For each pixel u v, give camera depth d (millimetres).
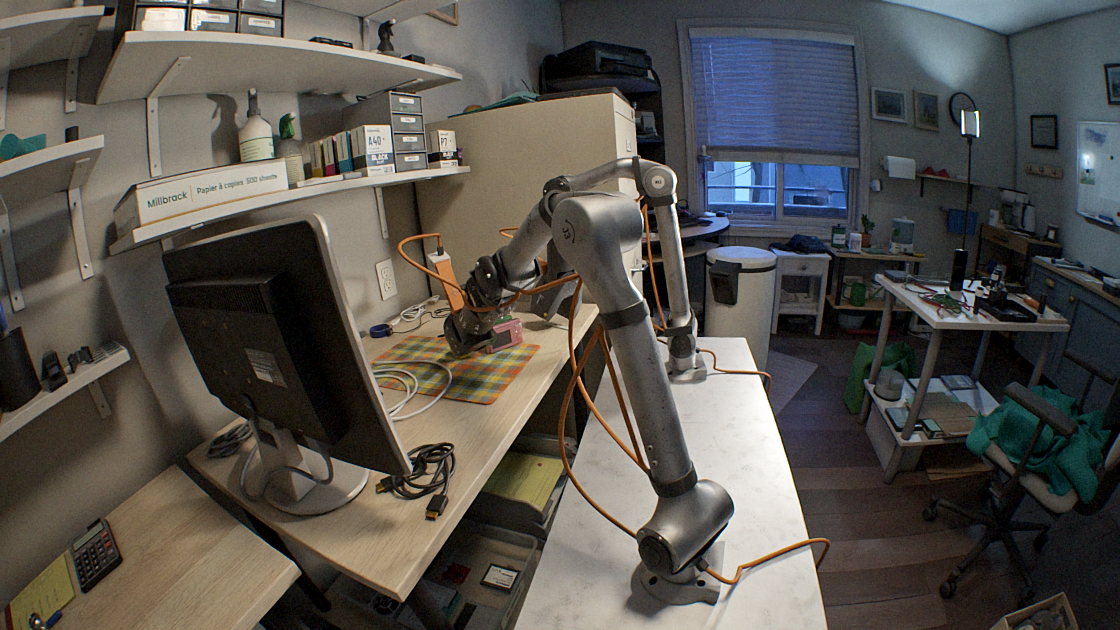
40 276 235
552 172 1092
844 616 755
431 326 1084
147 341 464
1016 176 1776
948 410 1132
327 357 348
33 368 197
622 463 678
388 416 374
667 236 838
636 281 1377
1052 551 538
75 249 304
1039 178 1500
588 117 1010
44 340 245
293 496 437
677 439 395
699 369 913
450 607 766
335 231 947
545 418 1404
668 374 932
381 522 435
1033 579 509
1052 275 1234
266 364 349
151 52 272
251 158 606
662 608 404
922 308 1012
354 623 702
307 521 420
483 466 543
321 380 362
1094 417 463
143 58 271
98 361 305
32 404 173
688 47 2353
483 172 1148
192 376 561
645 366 388
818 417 1655
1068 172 1169
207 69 423
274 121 708
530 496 993
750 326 1785
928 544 862
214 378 435
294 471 417
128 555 262
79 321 319
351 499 464
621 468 665
